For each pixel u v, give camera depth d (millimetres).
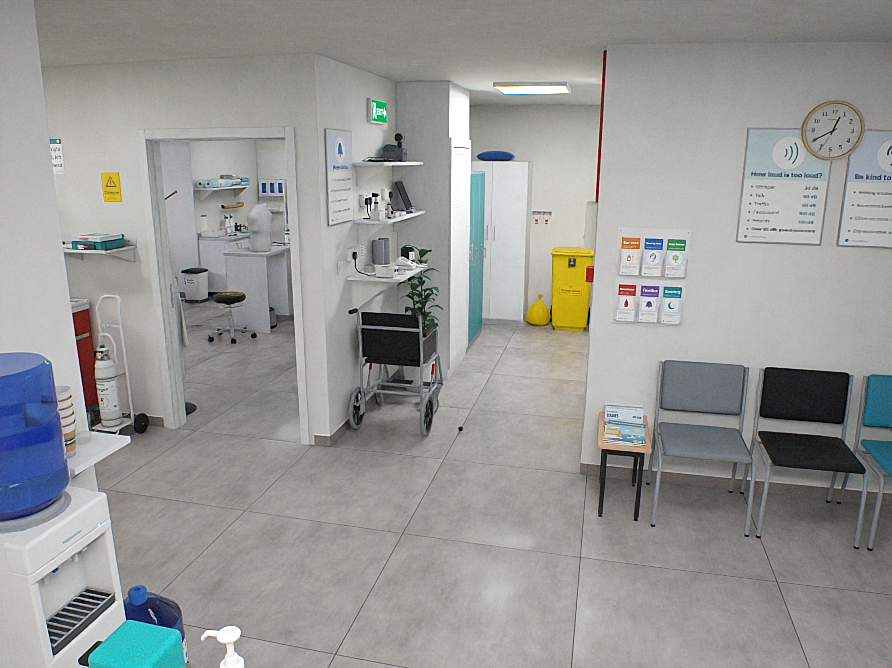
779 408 3688
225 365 6326
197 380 5894
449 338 5841
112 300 4692
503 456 4436
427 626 2807
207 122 4183
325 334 4364
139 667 885
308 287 4306
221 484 4020
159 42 3497
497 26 3094
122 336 4535
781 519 3648
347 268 4662
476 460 4375
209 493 3909
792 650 2651
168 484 4009
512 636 2749
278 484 4030
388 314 4593
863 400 3592
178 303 5046
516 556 3314
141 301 4636
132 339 4735
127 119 4309
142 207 4447
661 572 3181
